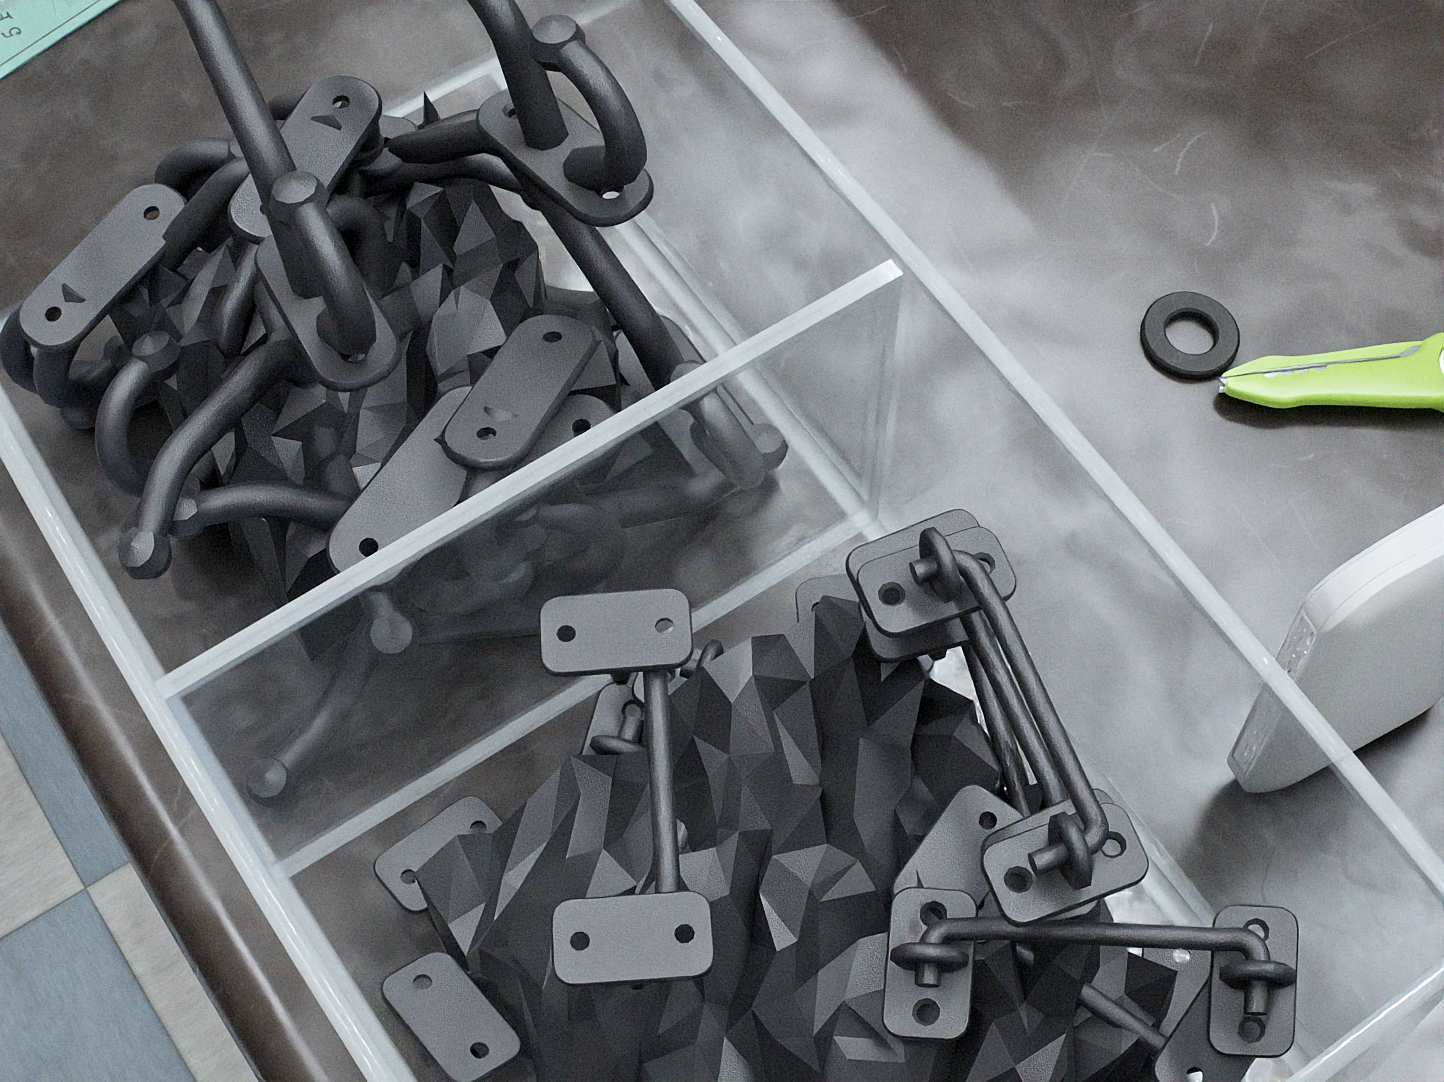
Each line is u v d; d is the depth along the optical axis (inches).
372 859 18.37
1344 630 15.48
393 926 18.08
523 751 18.83
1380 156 21.90
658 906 14.97
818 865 16.46
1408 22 22.80
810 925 16.00
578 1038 15.70
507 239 19.27
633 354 19.99
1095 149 21.90
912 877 16.05
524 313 18.60
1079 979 15.74
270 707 19.03
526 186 18.36
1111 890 14.87
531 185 18.31
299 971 17.89
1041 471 20.12
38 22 22.78
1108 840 16.01
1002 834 15.87
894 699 16.91
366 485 17.14
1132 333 20.84
